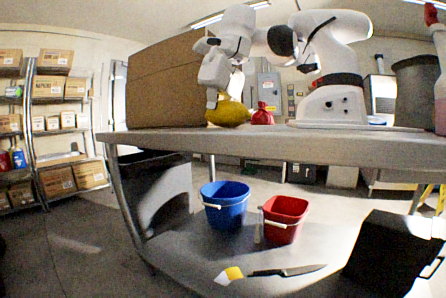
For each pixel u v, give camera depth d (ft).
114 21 4.802
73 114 4.526
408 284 0.545
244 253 2.161
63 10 2.688
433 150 0.301
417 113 1.079
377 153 0.432
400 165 0.385
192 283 1.537
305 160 0.575
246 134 0.685
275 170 9.026
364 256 1.170
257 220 3.122
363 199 4.620
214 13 5.554
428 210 2.641
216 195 3.455
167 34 7.113
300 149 0.580
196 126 1.426
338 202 4.779
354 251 1.306
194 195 6.149
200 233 2.716
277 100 7.970
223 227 2.794
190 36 1.299
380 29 4.544
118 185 1.882
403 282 0.614
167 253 2.106
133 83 1.675
